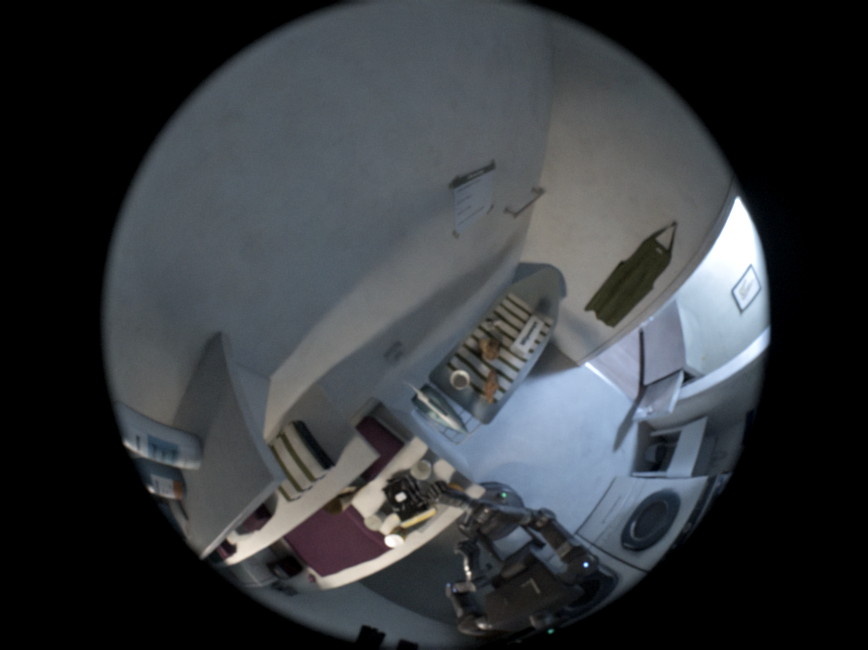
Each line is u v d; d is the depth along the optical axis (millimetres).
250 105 71
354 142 231
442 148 360
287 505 317
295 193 221
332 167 238
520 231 1101
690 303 1100
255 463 129
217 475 108
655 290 727
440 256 632
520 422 1565
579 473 1230
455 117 313
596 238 878
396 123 250
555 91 399
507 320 1068
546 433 1482
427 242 542
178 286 126
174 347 140
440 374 967
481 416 855
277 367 368
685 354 867
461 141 378
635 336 1762
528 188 831
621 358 1679
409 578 824
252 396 249
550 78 332
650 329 1531
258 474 122
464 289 945
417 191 401
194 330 173
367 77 146
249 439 142
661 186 376
